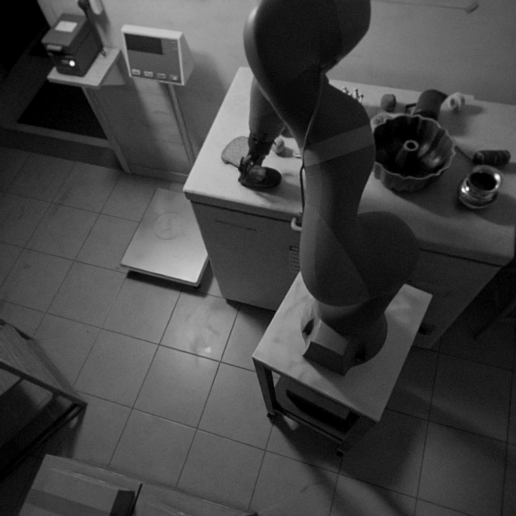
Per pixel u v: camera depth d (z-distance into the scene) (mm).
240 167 1275
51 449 1927
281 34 661
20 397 1770
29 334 2173
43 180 2595
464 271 1334
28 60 3079
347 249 766
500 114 1423
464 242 1235
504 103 1509
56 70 1740
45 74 3001
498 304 1849
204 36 1625
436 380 1926
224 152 1426
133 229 2395
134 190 2510
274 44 668
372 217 799
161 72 1668
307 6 647
